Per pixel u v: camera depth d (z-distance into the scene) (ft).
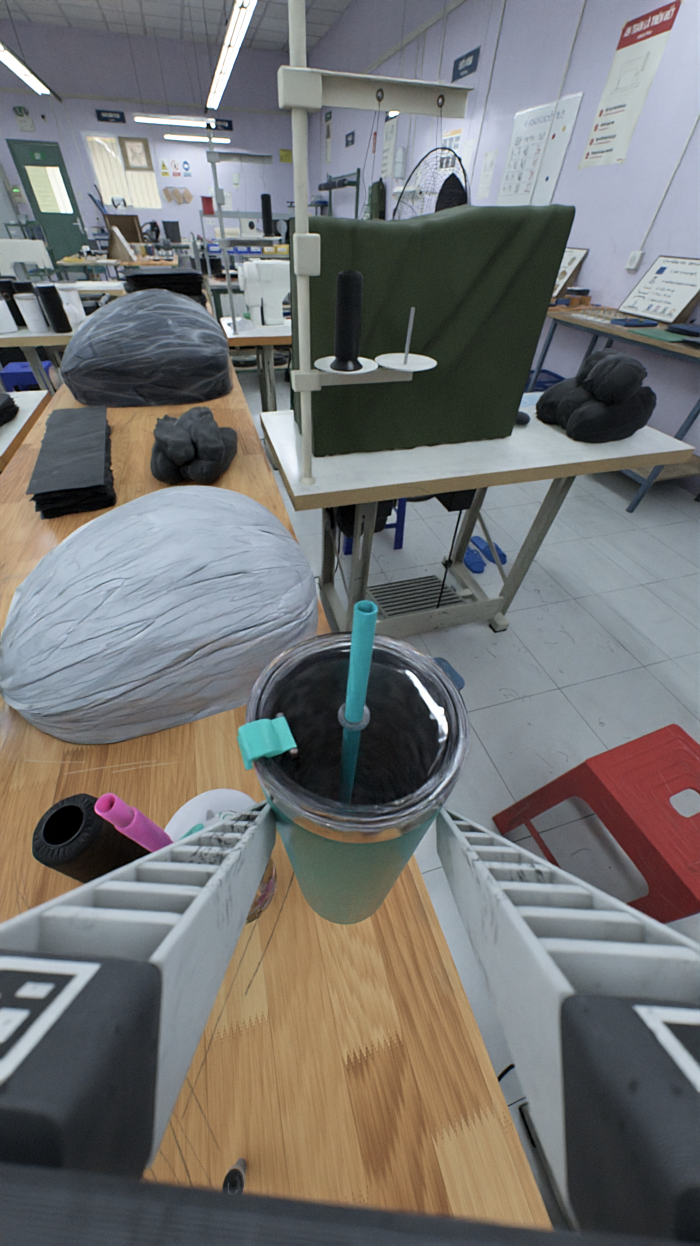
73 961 0.213
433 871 3.333
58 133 23.146
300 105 1.690
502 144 11.182
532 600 5.760
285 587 1.482
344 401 3.096
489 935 0.300
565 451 3.528
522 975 0.241
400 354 2.730
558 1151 0.197
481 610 5.029
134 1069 0.186
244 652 1.433
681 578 6.196
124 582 1.318
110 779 1.406
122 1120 0.177
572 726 4.325
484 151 11.858
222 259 28.962
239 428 3.748
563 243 2.812
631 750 2.597
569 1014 0.191
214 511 1.553
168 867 0.325
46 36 20.882
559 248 2.825
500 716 4.394
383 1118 0.888
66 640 1.282
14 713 1.582
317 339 2.778
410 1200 0.814
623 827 2.361
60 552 1.566
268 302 7.097
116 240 14.136
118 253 14.380
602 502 7.848
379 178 17.550
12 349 9.529
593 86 8.593
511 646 5.125
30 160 23.746
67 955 0.217
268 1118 0.884
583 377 3.669
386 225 2.506
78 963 0.211
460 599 5.174
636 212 8.235
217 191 5.452
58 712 1.292
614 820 2.411
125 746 1.494
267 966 1.064
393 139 16.412
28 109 22.302
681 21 6.997
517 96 10.440
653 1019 0.183
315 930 1.120
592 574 6.219
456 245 2.648
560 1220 2.174
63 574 1.440
